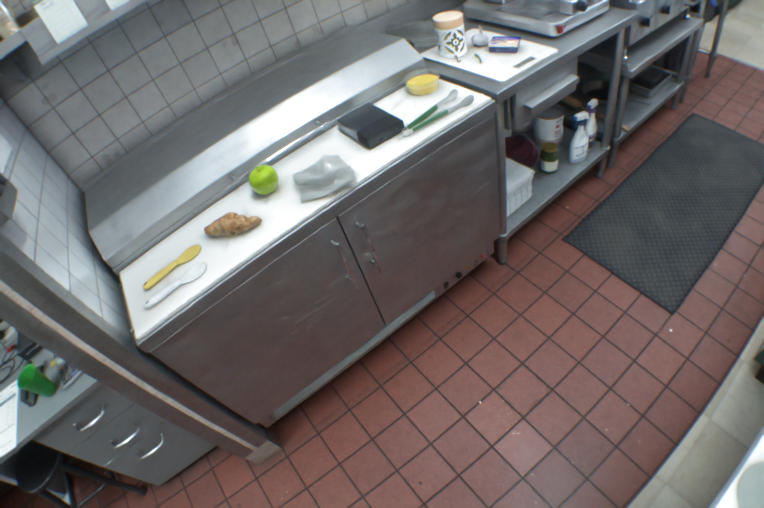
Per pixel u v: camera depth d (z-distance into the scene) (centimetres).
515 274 178.0
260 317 108.3
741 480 51.3
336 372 153.9
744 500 49.2
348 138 115.3
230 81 136.8
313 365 135.0
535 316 162.9
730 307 137.8
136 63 114.2
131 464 135.0
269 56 139.4
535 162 190.4
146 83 119.9
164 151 119.6
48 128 108.1
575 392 139.2
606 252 170.8
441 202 125.3
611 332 148.8
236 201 110.4
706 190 174.9
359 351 156.1
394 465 141.0
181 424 112.6
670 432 119.3
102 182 120.8
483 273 182.9
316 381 150.2
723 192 171.1
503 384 149.3
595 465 121.4
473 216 140.0
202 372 106.8
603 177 199.4
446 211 129.4
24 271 63.5
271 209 103.7
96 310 84.1
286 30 136.9
